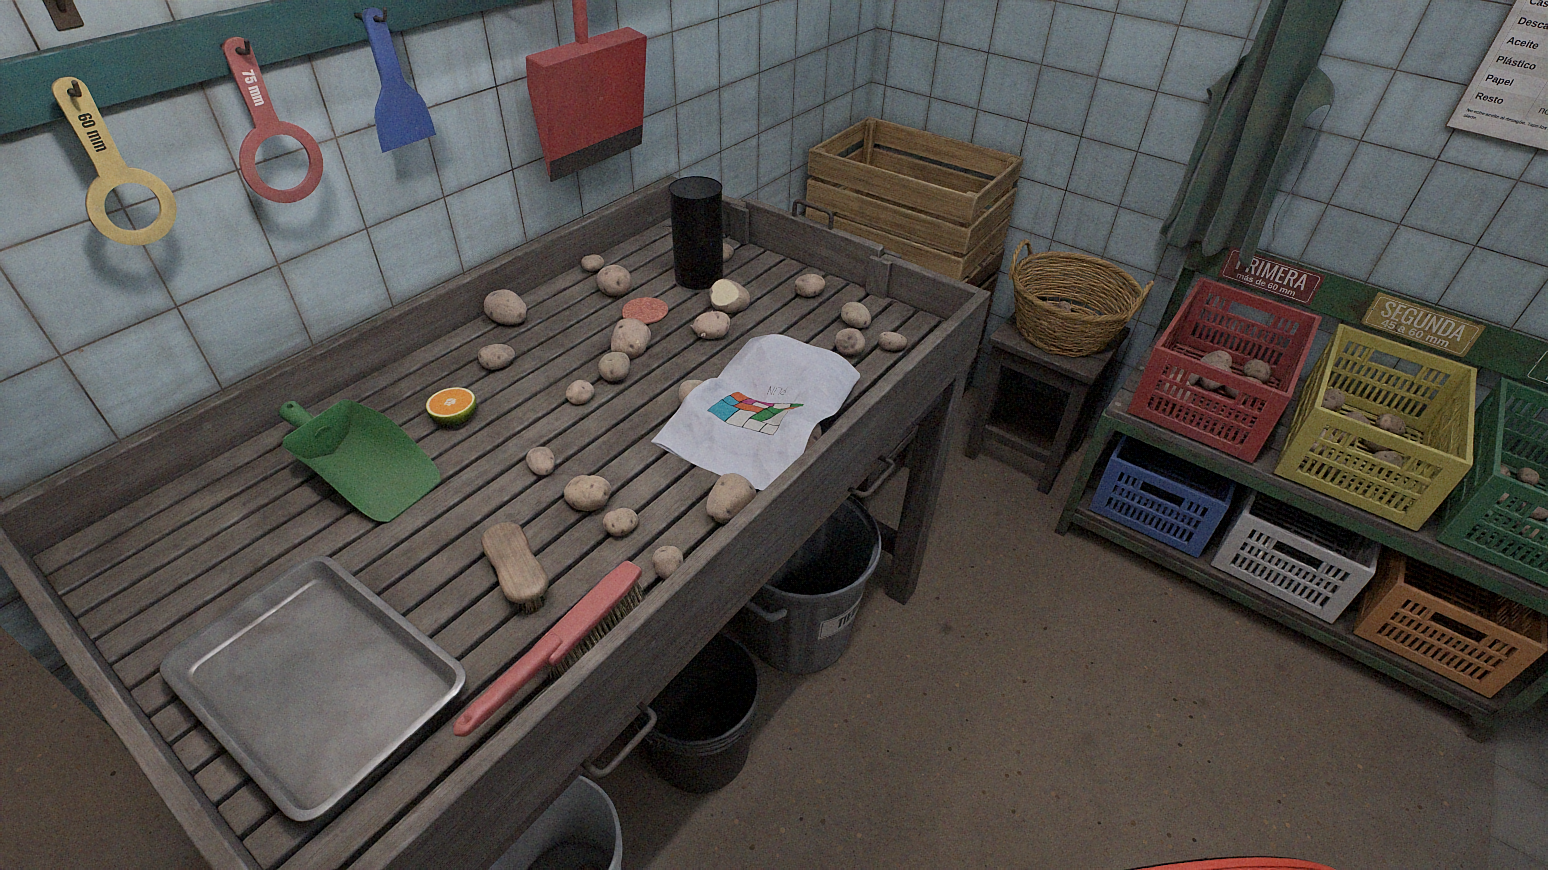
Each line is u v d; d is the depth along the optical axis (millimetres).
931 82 2210
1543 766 1708
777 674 1856
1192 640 1949
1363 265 1799
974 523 2229
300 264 1202
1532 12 1399
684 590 945
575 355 1404
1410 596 1696
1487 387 1770
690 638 1018
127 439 1104
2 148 863
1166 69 1837
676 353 1423
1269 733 1765
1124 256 2138
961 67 2135
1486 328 1683
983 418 2311
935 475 1700
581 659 855
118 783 1615
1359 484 1720
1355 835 1595
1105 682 1857
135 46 906
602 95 1432
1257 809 1635
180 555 1053
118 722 783
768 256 1685
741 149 1966
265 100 1000
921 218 2071
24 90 842
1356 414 1822
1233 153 1817
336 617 978
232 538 1071
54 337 981
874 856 1555
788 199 2236
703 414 1235
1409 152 1635
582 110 1413
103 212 907
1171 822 1613
